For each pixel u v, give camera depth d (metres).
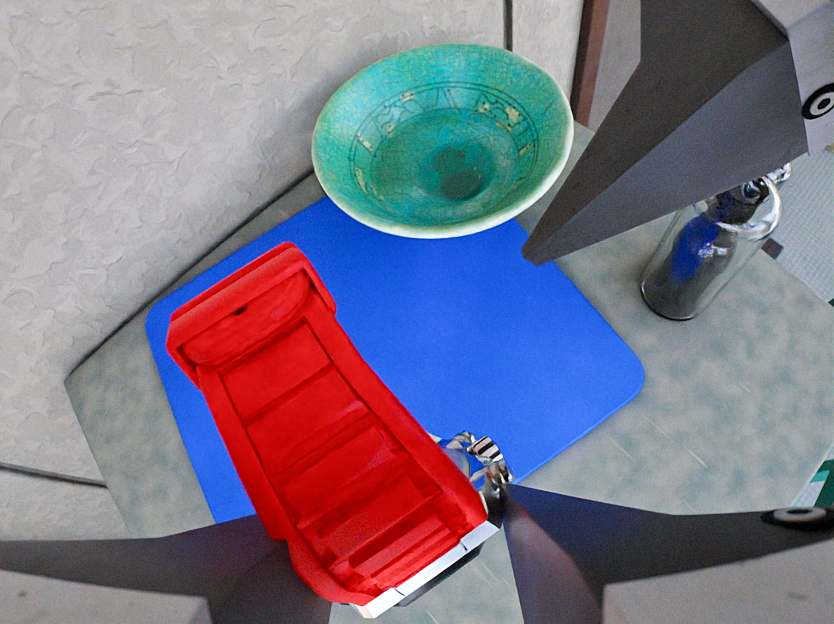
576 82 0.555
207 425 0.285
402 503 0.060
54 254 0.266
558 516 0.061
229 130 0.301
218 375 0.062
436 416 0.268
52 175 0.235
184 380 0.300
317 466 0.057
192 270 0.343
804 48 0.060
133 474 0.282
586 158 0.089
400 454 0.059
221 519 0.259
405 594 0.080
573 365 0.268
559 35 0.475
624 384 0.259
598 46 0.516
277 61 0.290
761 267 0.279
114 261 0.302
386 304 0.302
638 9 0.592
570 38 0.493
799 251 1.260
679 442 0.245
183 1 0.225
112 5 0.201
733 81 0.064
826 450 0.227
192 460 0.276
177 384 0.300
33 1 0.174
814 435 0.232
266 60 0.284
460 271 0.304
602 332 0.274
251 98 0.296
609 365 0.265
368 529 0.059
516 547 0.075
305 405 0.058
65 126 0.224
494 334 0.283
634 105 0.080
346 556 0.059
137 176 0.275
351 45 0.320
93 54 0.211
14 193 0.225
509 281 0.296
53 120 0.217
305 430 0.057
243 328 0.061
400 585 0.077
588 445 0.252
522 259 0.302
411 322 0.294
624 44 0.633
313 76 0.317
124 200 0.279
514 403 0.264
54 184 0.239
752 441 0.238
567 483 0.246
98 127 0.238
